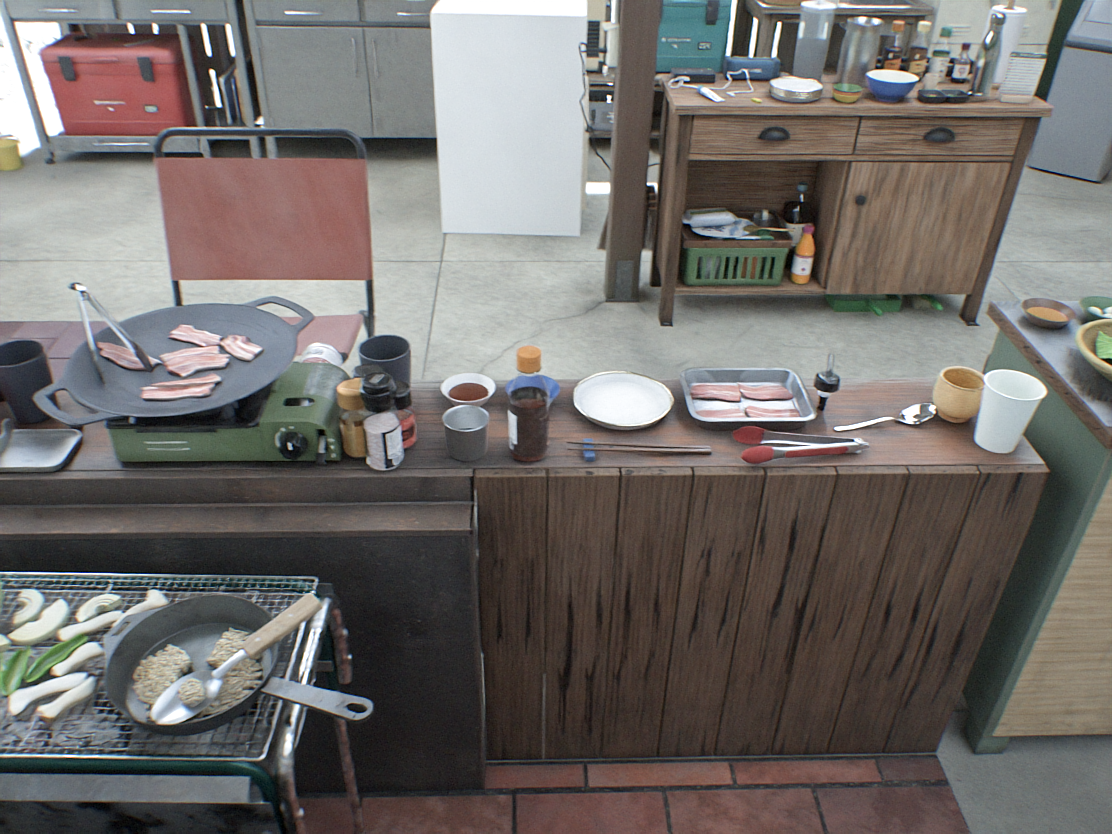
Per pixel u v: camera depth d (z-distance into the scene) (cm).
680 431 152.1
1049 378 155.9
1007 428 145.2
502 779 179.3
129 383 138.7
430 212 414.5
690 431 152.2
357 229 244.4
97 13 418.9
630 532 149.3
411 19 424.6
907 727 180.5
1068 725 181.3
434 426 152.2
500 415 155.1
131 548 139.8
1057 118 455.6
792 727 179.3
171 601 131.1
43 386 148.9
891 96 290.4
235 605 121.9
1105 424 141.7
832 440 148.4
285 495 142.7
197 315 154.2
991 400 144.6
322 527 139.4
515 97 362.9
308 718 163.8
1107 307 171.6
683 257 329.6
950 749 186.7
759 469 144.1
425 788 176.7
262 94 441.5
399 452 141.5
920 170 303.6
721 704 174.7
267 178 240.1
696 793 177.4
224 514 141.5
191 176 238.7
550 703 172.9
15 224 396.2
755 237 319.8
